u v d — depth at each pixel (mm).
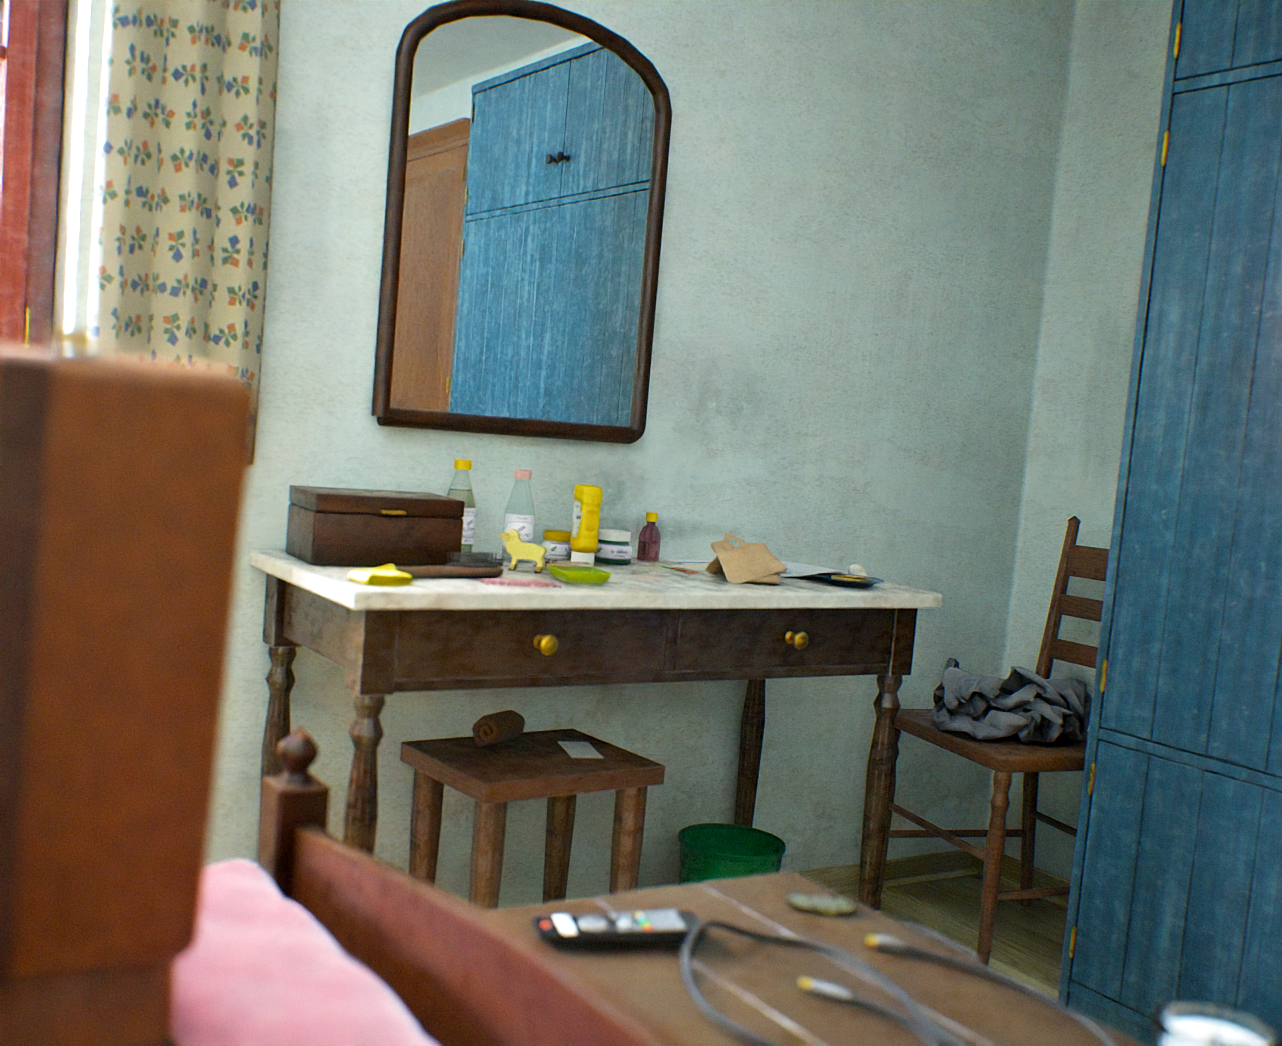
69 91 2202
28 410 760
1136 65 3068
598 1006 955
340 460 2399
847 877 3135
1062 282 3227
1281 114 2144
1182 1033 1025
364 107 2346
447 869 2606
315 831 1461
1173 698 2282
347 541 2172
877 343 3012
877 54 2916
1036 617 3271
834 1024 1187
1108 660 2392
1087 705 2829
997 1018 1228
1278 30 2152
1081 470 3171
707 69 2699
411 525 2216
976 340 3170
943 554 3197
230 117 2172
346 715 2462
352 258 2367
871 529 3070
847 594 2394
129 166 2081
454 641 2044
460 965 1136
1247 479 2179
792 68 2805
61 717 820
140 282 2126
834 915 1460
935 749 3258
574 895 2766
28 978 907
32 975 861
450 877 2611
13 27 2154
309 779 1510
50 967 863
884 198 2972
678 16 2651
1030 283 3240
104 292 2097
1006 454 3267
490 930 1098
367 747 1994
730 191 2762
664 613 2238
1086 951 2417
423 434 2475
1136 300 3054
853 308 2964
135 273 2116
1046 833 3231
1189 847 2250
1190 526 2262
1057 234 3243
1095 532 3135
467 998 1124
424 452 2481
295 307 2326
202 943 1242
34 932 851
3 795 816
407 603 1957
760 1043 1127
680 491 2785
